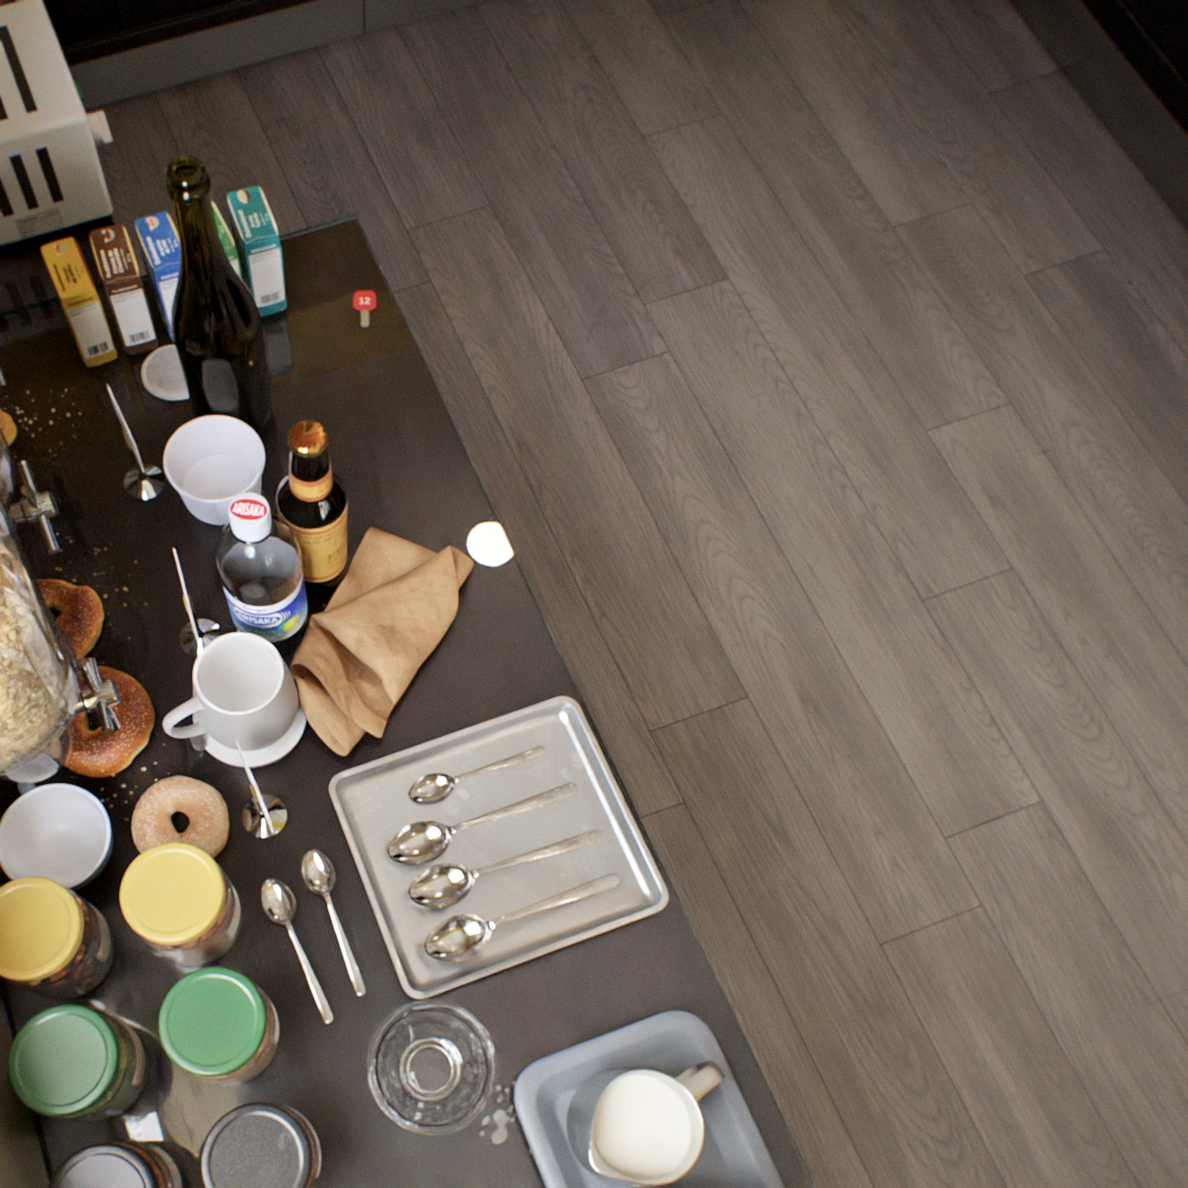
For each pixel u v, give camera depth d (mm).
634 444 2207
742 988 1851
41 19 1178
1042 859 1920
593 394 2247
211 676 1034
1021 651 2050
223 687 1050
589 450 2203
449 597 1075
